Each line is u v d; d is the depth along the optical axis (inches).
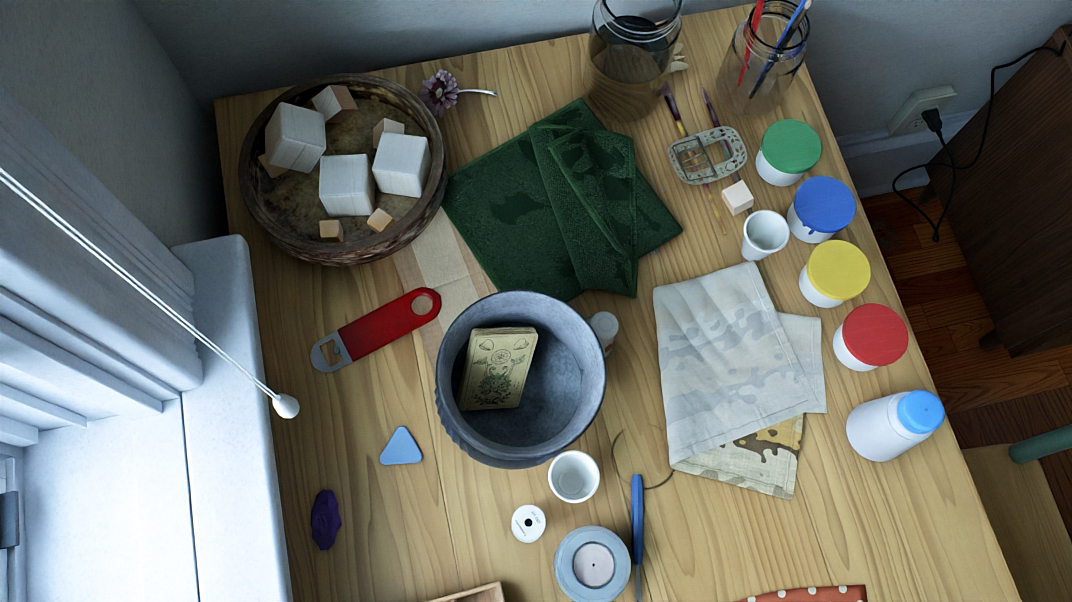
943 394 63.99
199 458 28.00
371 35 37.89
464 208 35.80
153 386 26.98
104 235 23.41
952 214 64.00
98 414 28.37
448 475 32.22
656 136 37.68
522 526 29.96
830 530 31.91
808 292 34.57
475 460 32.44
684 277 35.34
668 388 33.16
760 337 34.23
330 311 34.37
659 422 33.17
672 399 32.95
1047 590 42.30
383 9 36.46
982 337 65.13
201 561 26.88
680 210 36.43
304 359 33.64
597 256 34.55
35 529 27.52
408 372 33.58
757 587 31.12
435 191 34.08
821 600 30.97
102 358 23.68
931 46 50.86
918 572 31.47
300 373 33.44
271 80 39.23
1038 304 56.69
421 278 34.80
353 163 33.76
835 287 33.34
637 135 37.67
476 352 29.87
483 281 34.83
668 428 32.66
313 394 33.16
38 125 20.33
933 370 64.63
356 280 34.87
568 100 38.20
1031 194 55.17
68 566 27.15
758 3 33.55
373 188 34.96
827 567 31.45
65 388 23.90
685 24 39.85
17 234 18.20
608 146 36.66
